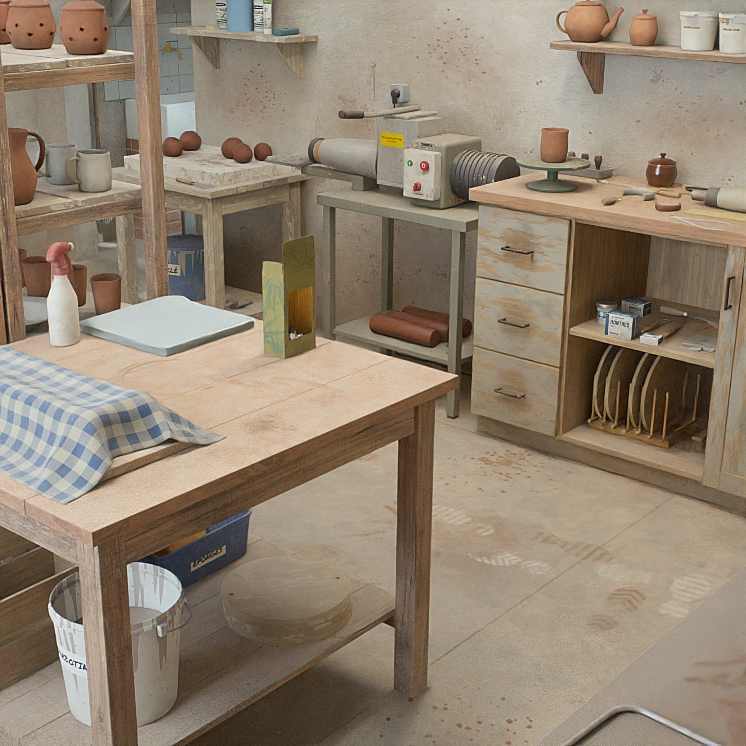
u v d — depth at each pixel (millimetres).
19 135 2959
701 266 4317
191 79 7388
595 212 3889
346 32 5121
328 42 5197
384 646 3154
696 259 4323
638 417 4178
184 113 6933
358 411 2510
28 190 3004
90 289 6231
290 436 2383
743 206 3829
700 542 3709
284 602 2811
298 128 5432
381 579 3479
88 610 2130
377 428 2611
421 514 2793
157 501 2107
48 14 3184
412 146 4517
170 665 2474
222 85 5669
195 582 3013
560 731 1512
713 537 3741
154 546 2181
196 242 5566
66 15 3042
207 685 2604
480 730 2826
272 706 2906
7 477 2193
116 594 2120
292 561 2994
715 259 4276
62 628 2382
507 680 3016
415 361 5240
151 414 2290
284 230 5484
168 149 5385
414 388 2639
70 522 2033
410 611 2871
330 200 4724
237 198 5173
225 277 5988
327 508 3902
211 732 2810
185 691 2583
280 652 2726
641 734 1508
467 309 5079
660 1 4205
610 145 4466
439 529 3773
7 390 2342
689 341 3953
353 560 3582
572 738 1486
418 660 2924
